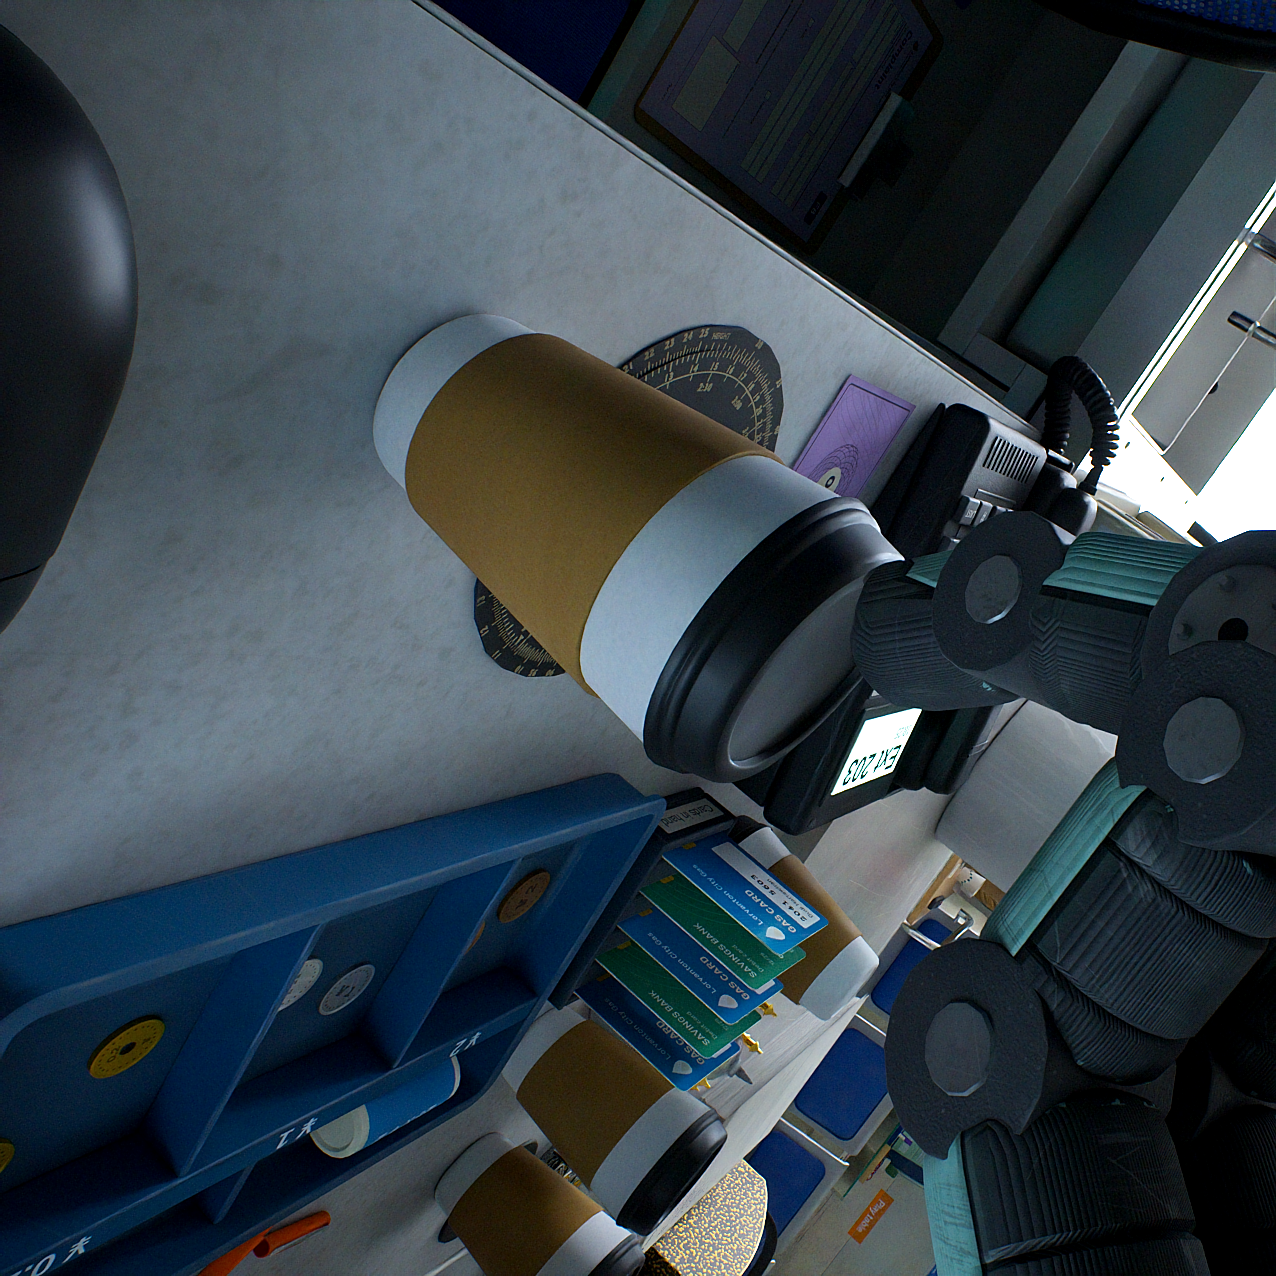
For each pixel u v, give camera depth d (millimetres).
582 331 287
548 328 277
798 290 356
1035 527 162
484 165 232
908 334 730
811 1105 4669
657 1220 541
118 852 269
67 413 156
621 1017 522
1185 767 116
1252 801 110
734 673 209
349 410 243
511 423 228
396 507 273
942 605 170
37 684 223
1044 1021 118
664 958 508
